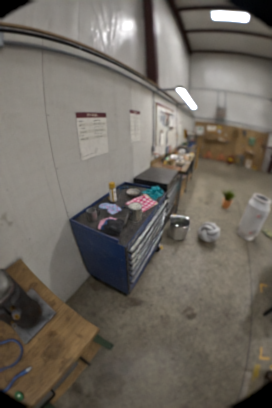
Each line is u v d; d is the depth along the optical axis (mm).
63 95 819
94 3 673
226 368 622
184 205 3123
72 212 1237
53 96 758
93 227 1102
